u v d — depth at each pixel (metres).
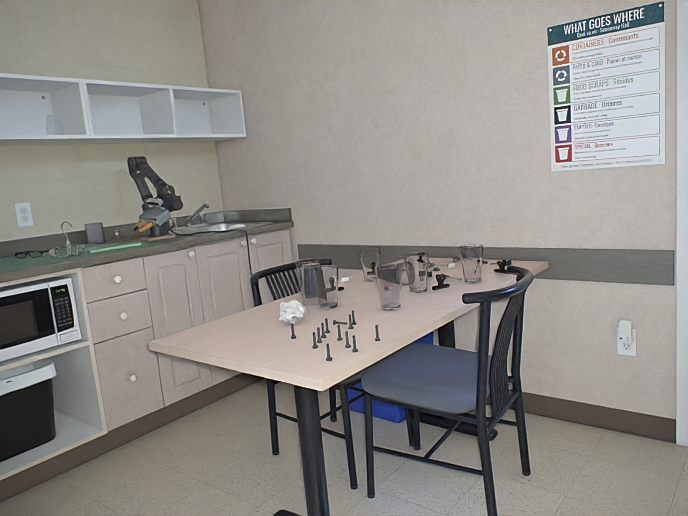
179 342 1.653
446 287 2.060
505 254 2.512
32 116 2.745
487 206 2.542
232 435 2.629
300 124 3.151
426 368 1.975
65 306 2.325
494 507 1.767
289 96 3.166
